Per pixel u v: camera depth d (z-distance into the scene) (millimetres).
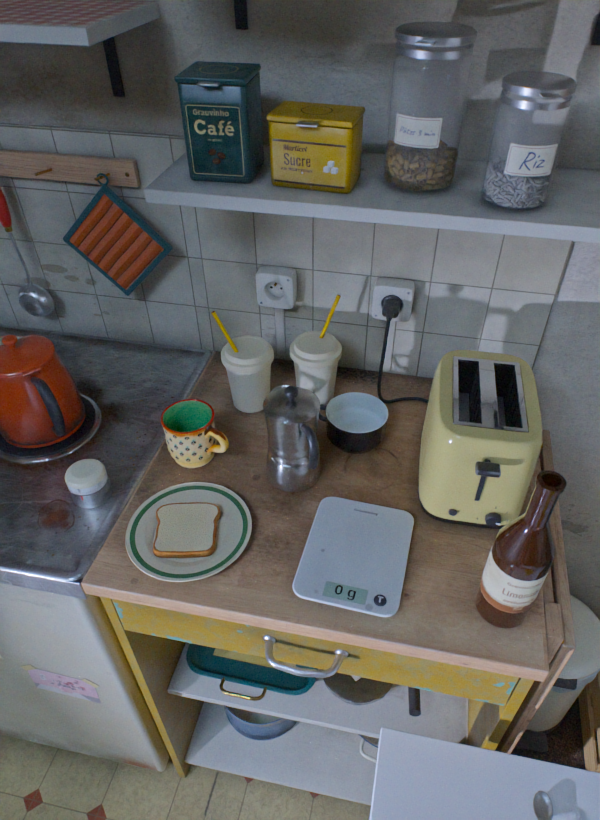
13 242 1155
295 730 1495
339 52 872
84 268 1209
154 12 866
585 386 1168
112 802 1444
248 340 1091
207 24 882
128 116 995
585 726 1550
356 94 905
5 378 959
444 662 801
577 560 1516
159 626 949
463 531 932
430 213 779
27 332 1336
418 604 838
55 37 726
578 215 777
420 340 1164
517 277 1039
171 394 1178
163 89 956
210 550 880
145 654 1100
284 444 922
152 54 924
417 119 760
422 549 907
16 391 975
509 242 1001
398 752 880
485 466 822
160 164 1032
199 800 1448
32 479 1009
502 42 825
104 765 1504
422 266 1061
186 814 1427
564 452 1289
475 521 921
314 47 874
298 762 1441
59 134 1032
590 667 1342
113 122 1007
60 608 963
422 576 871
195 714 1486
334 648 882
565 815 822
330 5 836
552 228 760
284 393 898
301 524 941
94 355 1274
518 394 897
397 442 1079
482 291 1070
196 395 1175
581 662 1342
